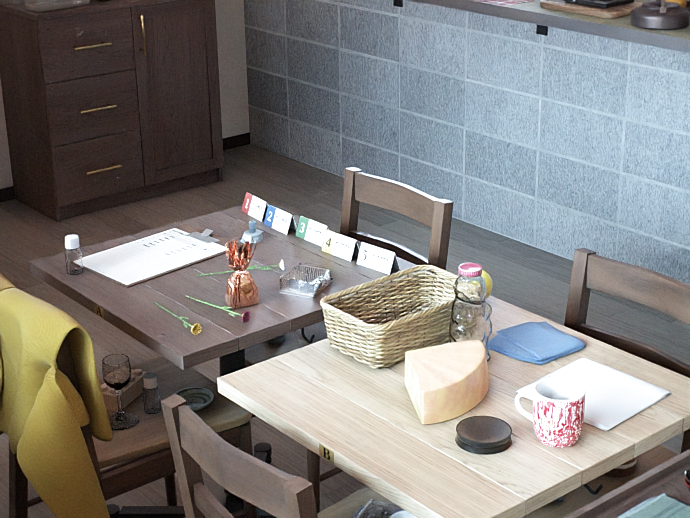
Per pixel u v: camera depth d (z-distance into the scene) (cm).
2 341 255.3
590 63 447.0
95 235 512.2
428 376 216.8
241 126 626.0
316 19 564.7
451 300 240.2
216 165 569.7
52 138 513.3
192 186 568.4
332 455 208.7
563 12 415.9
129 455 261.8
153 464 263.0
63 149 517.9
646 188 441.0
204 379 291.8
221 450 194.5
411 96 526.9
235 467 192.8
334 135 575.5
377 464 203.6
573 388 210.3
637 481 195.3
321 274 270.2
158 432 268.8
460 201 519.1
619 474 248.6
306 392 227.3
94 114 522.6
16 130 537.5
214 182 574.6
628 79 435.7
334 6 552.3
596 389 225.7
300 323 259.5
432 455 206.0
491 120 493.2
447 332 243.0
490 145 497.0
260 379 232.5
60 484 238.8
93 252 294.8
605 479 248.3
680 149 425.5
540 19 416.3
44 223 526.7
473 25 488.1
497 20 477.4
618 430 212.6
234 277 261.8
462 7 443.5
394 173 548.2
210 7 544.4
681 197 430.1
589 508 188.5
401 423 216.1
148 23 527.9
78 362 244.0
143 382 285.7
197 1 539.4
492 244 495.1
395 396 225.3
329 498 326.1
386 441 210.5
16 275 473.2
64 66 507.8
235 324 255.5
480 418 212.8
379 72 539.4
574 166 464.9
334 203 544.4
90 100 519.6
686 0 420.0
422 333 238.4
